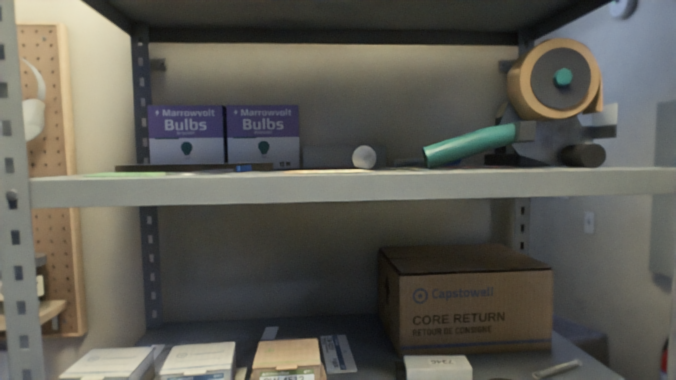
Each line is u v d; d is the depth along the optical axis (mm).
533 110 562
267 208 906
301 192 471
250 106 787
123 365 517
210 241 902
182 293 906
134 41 804
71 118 847
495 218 953
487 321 725
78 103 855
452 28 868
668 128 1631
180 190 459
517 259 778
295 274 924
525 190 494
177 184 459
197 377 504
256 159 797
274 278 921
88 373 499
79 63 849
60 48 817
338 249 927
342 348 751
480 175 487
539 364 690
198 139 784
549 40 552
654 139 1825
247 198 466
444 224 944
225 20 798
